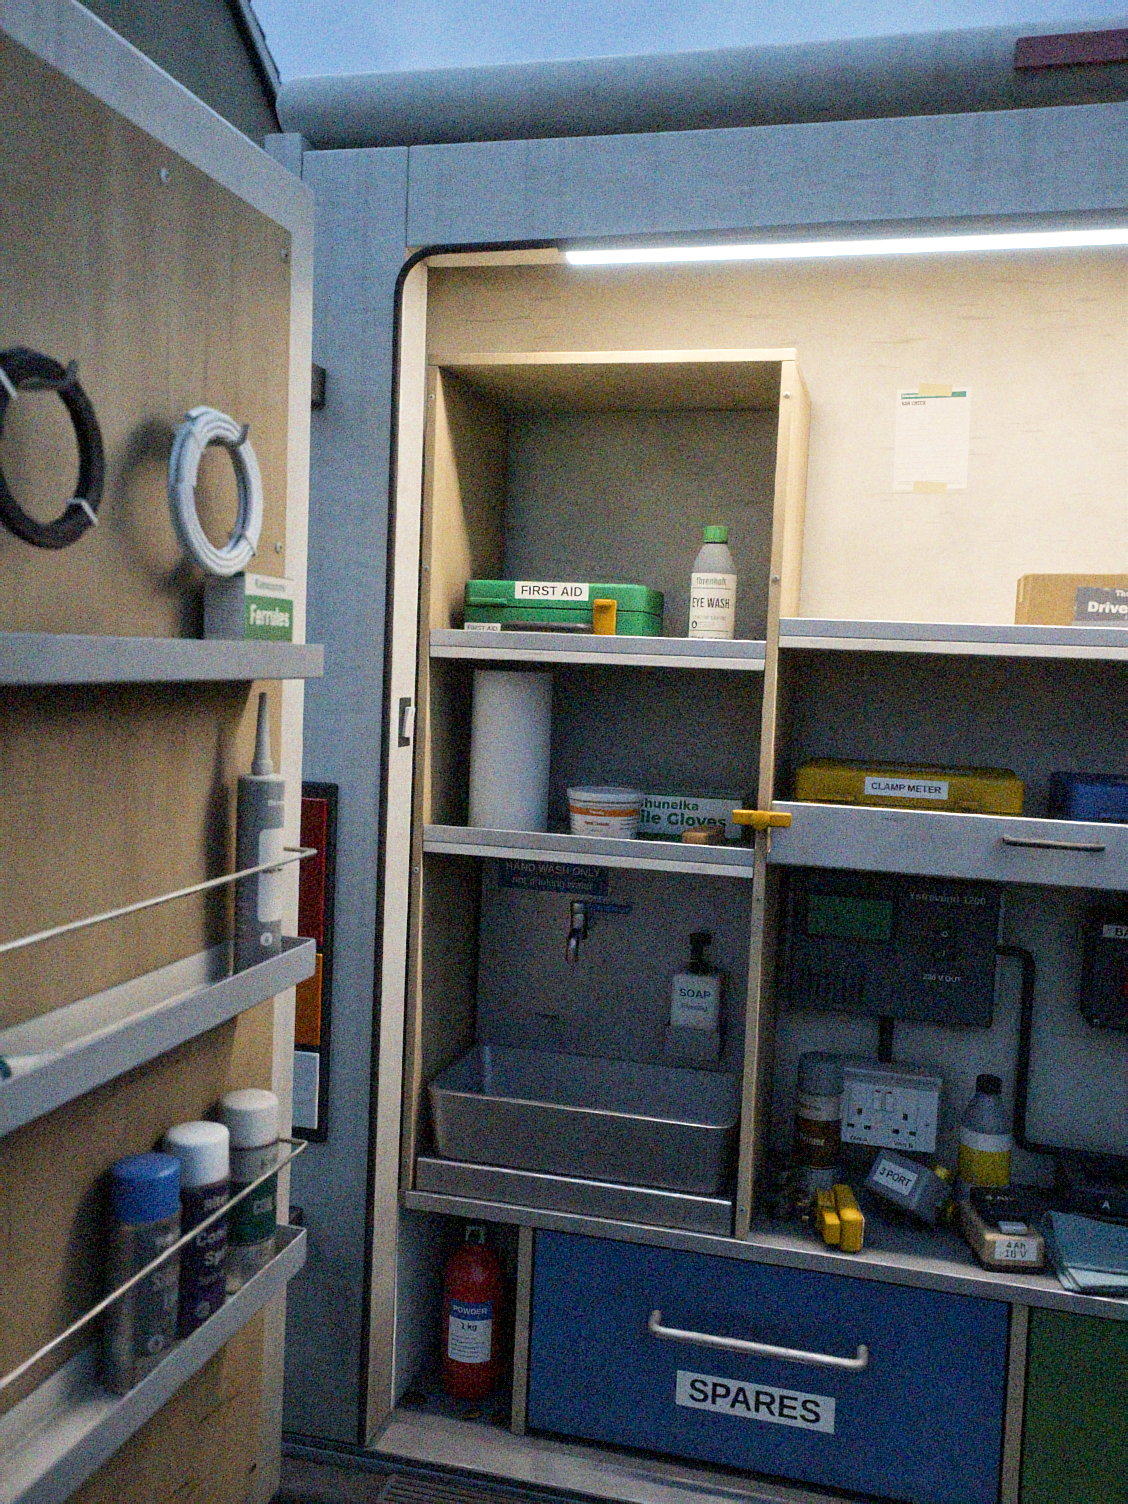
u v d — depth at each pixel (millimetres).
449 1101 1797
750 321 1945
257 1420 1557
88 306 1119
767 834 1662
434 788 1808
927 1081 1890
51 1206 1147
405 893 1767
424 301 1705
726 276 1949
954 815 1597
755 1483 1721
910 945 1878
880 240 1502
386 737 1673
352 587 1679
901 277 1890
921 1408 1665
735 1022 1937
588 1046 1994
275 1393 1619
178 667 1133
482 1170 1791
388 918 1711
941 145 1473
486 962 2025
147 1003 1264
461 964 1975
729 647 1657
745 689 1984
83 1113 1182
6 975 1069
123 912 1076
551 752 2064
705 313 1960
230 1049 1433
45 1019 1116
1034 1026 1917
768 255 1564
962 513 1892
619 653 1693
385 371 1648
